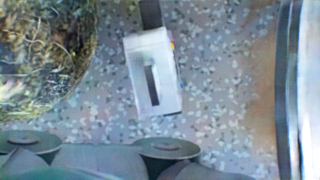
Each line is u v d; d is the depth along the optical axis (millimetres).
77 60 328
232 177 142
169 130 399
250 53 390
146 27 367
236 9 387
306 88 290
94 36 339
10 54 304
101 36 393
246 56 391
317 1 314
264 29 388
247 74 392
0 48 302
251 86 393
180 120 398
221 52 391
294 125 289
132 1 389
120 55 394
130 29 392
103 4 390
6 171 132
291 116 288
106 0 390
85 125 401
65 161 148
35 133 157
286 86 288
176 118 398
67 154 149
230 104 395
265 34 388
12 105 321
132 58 299
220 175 142
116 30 392
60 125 402
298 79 290
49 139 153
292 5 305
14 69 308
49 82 320
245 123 396
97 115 400
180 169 148
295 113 289
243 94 394
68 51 322
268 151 398
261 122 395
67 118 401
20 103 321
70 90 339
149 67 280
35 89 317
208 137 398
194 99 396
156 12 367
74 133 402
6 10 300
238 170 400
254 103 394
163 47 297
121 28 392
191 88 395
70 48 322
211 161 400
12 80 311
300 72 291
